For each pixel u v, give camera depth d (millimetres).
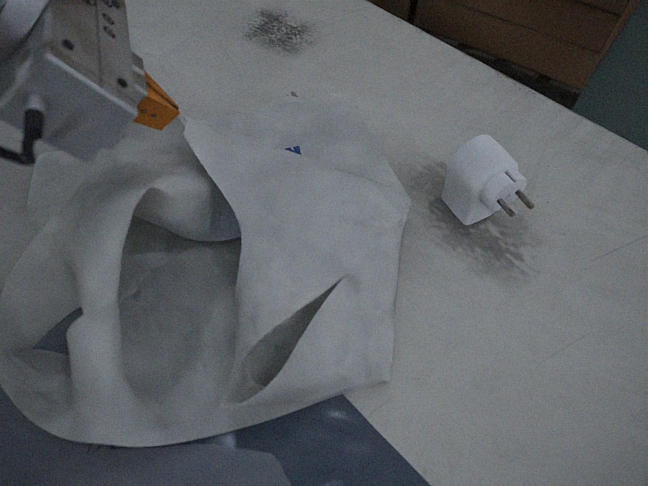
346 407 335
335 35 594
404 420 331
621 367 353
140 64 309
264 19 614
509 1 1370
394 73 551
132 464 315
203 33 596
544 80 1475
